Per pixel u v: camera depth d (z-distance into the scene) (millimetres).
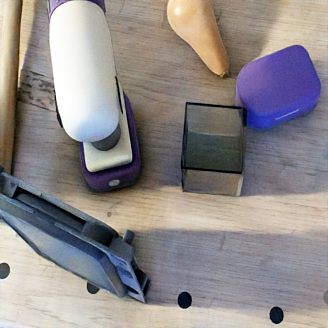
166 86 785
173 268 708
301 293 703
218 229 725
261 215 732
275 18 823
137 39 806
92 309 690
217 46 766
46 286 697
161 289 699
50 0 571
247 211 733
